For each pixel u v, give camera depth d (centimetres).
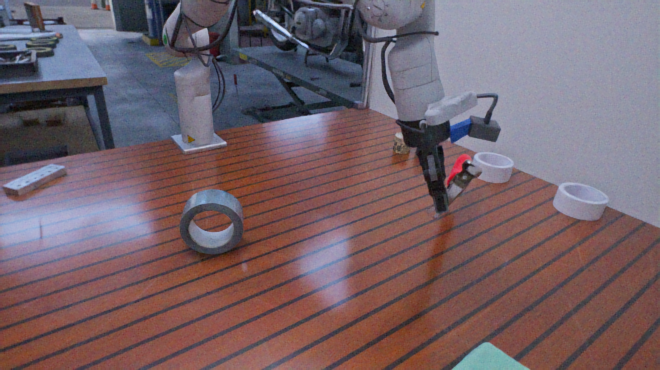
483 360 52.7
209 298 62.1
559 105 98.9
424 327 59.1
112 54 632.1
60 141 253.0
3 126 270.8
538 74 101.3
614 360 55.5
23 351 52.1
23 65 160.1
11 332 54.7
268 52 372.3
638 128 86.6
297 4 328.1
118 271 66.6
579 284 69.4
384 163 111.0
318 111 419.7
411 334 57.8
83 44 231.0
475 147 121.6
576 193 95.3
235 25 583.7
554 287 68.4
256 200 89.5
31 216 79.6
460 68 119.5
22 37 232.3
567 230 84.8
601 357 55.8
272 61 335.3
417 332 58.2
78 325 56.3
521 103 106.7
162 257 70.4
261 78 537.9
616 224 88.0
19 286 62.4
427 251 75.8
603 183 94.8
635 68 84.6
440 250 76.2
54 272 65.6
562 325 60.8
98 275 65.5
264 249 73.8
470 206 91.9
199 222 80.6
